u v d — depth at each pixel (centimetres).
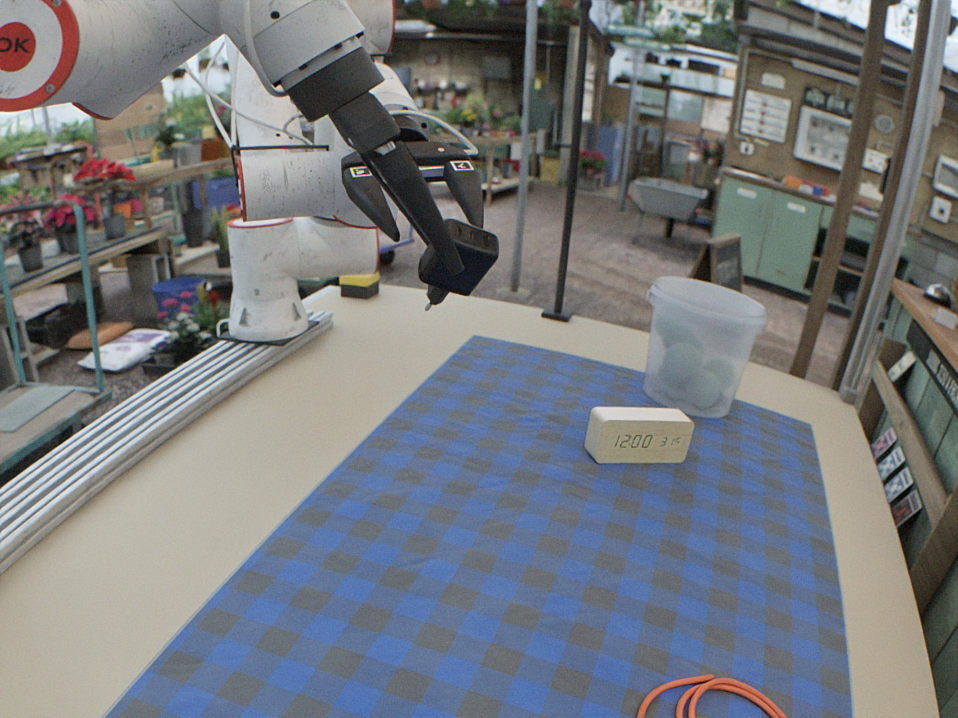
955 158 289.0
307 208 65.4
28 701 63.9
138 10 27.8
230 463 91.2
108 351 299.2
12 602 73.9
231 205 334.5
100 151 422.2
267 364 112.9
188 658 66.7
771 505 83.9
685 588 71.9
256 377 111.1
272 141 61.7
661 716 60.2
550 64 800.3
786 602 70.4
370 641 67.3
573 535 78.3
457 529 79.2
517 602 70.6
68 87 26.5
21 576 77.0
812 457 94.4
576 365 113.9
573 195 111.5
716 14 352.0
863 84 144.0
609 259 450.3
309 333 122.1
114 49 27.0
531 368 112.2
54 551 79.9
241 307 111.4
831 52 280.7
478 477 86.9
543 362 114.3
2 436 218.2
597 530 79.0
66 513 84.0
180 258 372.5
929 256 363.4
